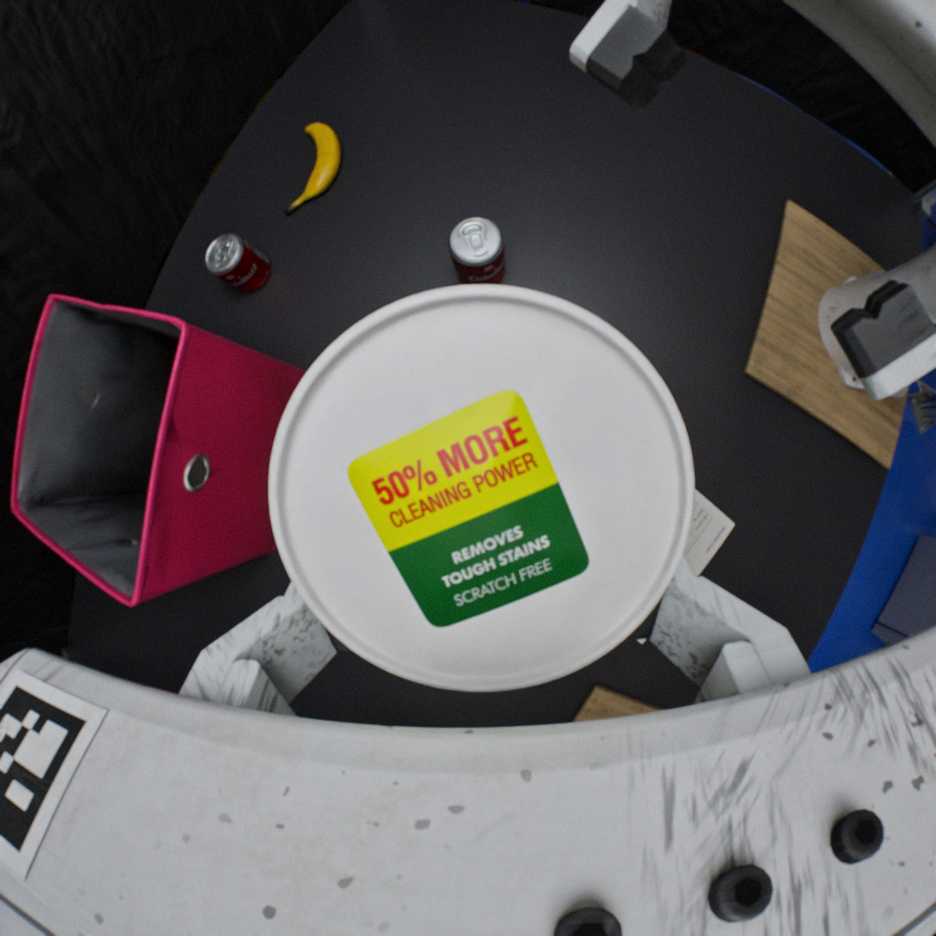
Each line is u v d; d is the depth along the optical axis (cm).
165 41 35.2
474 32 54.9
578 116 53.0
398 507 6.3
